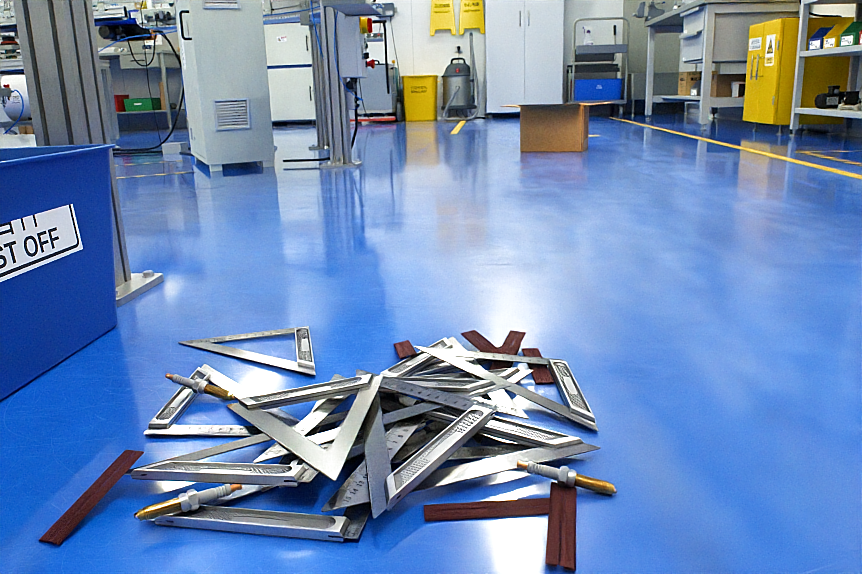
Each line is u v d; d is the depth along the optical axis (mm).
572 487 530
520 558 454
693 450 580
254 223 1704
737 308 941
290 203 2001
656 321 901
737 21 4418
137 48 7820
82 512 504
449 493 532
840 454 563
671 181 2194
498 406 597
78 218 841
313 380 753
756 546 455
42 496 542
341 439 555
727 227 1471
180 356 835
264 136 3032
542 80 7146
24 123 6075
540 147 3339
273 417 632
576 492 525
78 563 461
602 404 672
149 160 3685
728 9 4366
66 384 761
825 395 671
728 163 2643
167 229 1668
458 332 887
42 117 1024
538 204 1837
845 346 792
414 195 2070
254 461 556
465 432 556
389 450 561
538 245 1359
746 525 478
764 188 1996
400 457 563
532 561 451
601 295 1022
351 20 2760
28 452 612
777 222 1507
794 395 674
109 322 929
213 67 2879
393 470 567
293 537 482
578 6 7328
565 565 438
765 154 2928
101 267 901
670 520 488
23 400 722
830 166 2472
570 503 508
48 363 797
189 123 3501
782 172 2339
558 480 525
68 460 597
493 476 553
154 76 7934
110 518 511
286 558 462
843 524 473
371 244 1420
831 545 452
